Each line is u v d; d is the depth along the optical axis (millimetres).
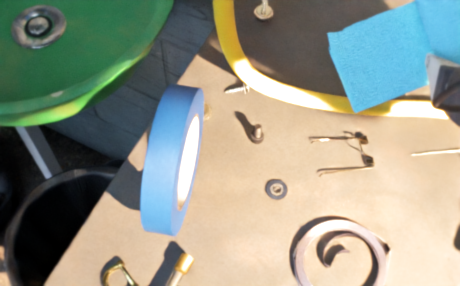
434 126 622
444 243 564
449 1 520
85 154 1609
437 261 556
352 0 697
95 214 573
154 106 1241
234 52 528
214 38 668
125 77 588
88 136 1556
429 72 512
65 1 677
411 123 623
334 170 598
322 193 586
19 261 1071
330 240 557
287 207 579
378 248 554
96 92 566
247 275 549
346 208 579
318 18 683
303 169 598
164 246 560
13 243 1074
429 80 503
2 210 1419
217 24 498
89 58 640
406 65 574
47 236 1214
